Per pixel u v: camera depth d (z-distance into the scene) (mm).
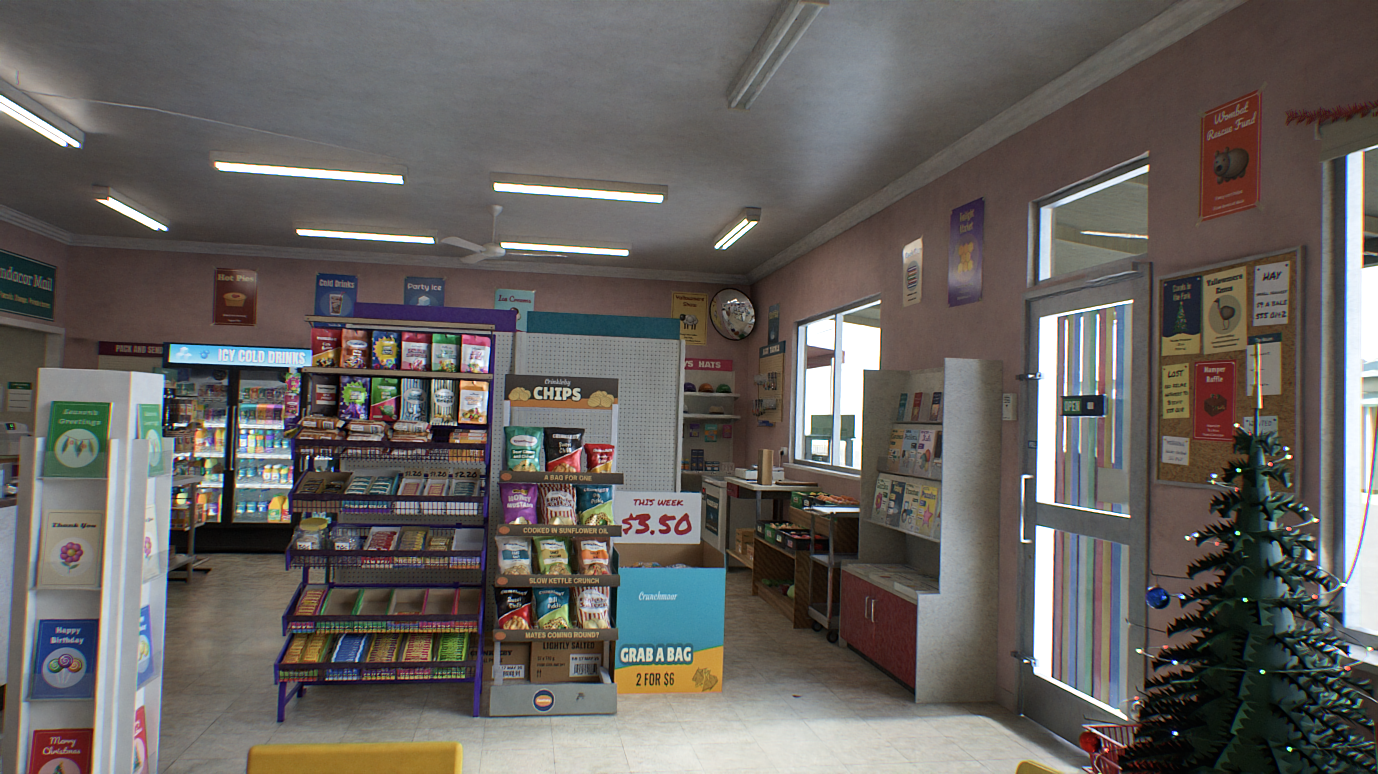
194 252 9549
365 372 4453
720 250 9047
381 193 7124
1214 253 3441
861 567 5785
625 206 7300
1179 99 3659
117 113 5359
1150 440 3752
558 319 5548
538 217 7806
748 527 8937
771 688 4967
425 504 4340
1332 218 2985
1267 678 2378
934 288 5796
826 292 7885
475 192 6996
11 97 4945
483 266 10035
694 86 4633
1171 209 3681
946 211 5670
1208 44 3513
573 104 4956
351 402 4462
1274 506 2413
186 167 6530
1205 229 3492
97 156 6312
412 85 4746
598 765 3788
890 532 6033
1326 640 2419
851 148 5585
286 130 5584
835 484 7475
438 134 5567
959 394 4885
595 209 7439
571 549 4827
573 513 4576
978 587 4870
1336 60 2949
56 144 6049
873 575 5483
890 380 6066
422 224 8251
